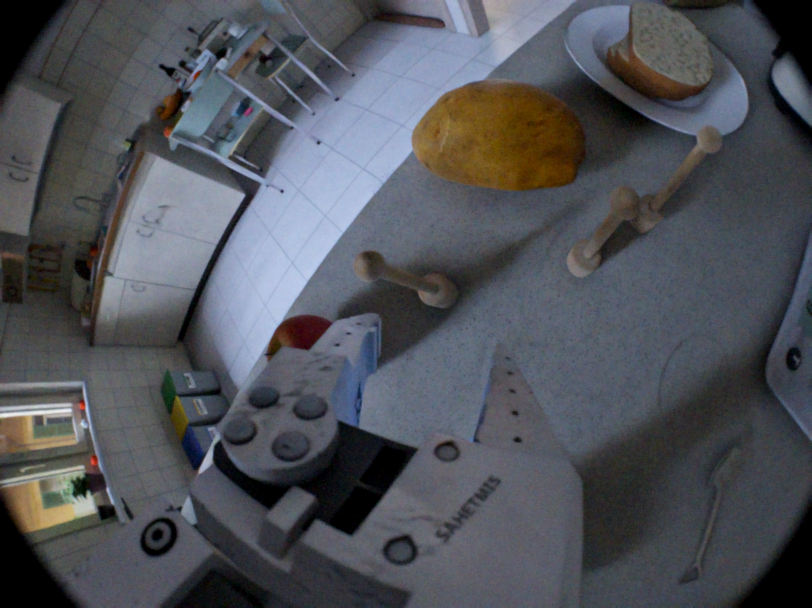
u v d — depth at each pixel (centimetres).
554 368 17.4
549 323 17.9
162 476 99.9
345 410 6.8
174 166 107.3
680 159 14.0
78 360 95.9
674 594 8.5
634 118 15.7
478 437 5.6
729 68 9.4
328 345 9.0
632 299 15.6
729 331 11.7
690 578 8.4
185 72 103.4
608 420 15.3
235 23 87.9
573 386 16.7
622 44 12.9
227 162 130.2
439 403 20.1
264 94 159.0
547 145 13.5
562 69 18.3
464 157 15.7
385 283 22.7
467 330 20.0
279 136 169.3
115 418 98.6
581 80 17.6
